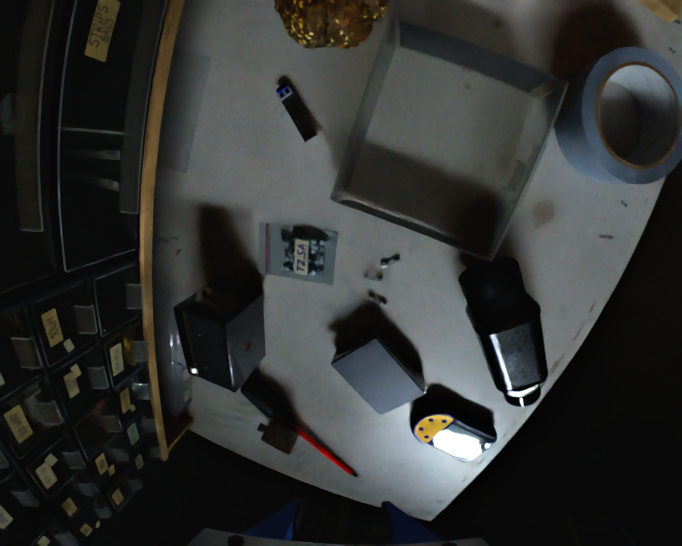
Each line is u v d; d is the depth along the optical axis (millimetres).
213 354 271
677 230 745
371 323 304
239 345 277
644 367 926
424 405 314
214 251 320
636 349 915
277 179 276
